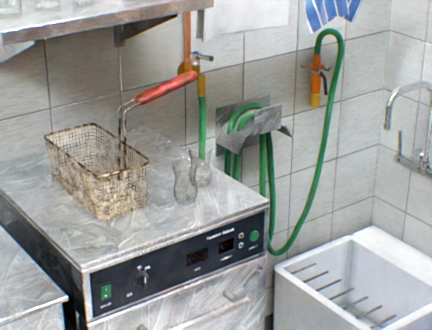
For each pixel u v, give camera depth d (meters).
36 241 1.699
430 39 2.476
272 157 2.418
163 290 1.667
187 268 1.685
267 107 2.247
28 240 1.741
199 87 2.123
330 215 2.761
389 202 2.808
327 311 2.442
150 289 1.644
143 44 2.071
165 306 1.685
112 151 1.992
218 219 1.692
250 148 2.425
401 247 2.743
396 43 2.596
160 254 1.627
